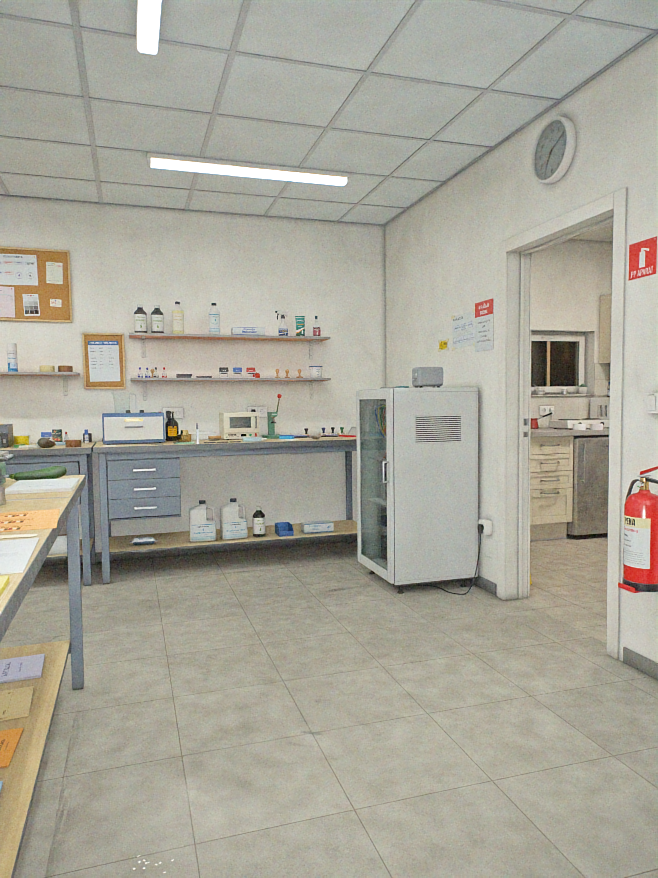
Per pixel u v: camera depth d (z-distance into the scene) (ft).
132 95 10.074
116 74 9.438
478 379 13.112
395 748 7.182
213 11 7.956
